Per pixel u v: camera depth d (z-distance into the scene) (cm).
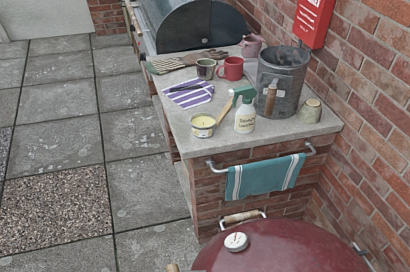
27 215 198.0
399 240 114.3
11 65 331.5
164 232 188.5
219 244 88.3
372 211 125.0
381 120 108.8
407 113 98.2
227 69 147.1
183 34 166.5
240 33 175.3
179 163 222.1
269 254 81.2
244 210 165.5
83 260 176.4
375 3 99.6
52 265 174.5
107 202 204.5
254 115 118.6
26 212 199.6
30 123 263.5
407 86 96.0
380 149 112.5
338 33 119.2
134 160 231.3
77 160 231.7
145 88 298.5
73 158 233.2
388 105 104.2
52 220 195.2
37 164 229.3
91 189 212.3
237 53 170.5
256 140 122.0
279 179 134.7
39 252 180.1
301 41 139.5
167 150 238.5
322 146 139.3
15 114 272.0
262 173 128.1
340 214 147.7
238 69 146.3
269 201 164.1
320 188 159.2
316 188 163.1
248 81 150.7
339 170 140.3
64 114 271.2
